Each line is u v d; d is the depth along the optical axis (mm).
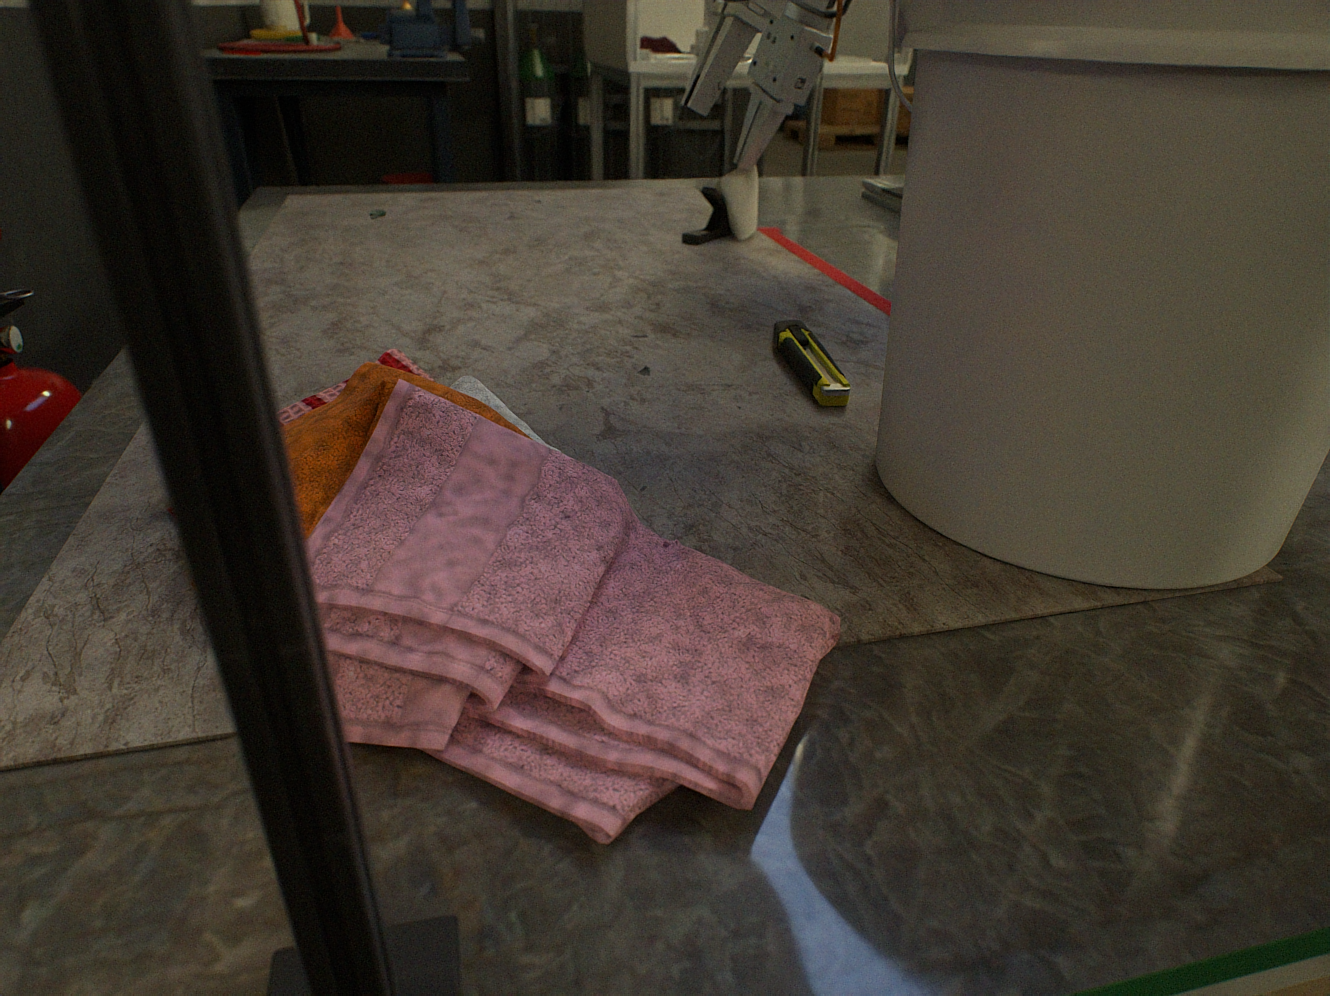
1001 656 453
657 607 451
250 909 318
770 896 327
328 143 4395
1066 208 423
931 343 514
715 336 879
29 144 1228
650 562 486
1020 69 417
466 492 460
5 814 352
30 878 327
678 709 386
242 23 2939
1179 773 385
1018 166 432
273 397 183
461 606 403
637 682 403
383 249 1156
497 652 393
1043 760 390
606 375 779
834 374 742
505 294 989
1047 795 373
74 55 135
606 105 4469
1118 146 399
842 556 528
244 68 2024
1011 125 429
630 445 655
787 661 410
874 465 635
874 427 694
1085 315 438
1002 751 395
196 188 147
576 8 4390
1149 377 439
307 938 238
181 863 334
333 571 420
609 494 489
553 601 422
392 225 1281
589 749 371
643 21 3652
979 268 468
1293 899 331
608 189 1574
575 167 4547
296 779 217
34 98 1260
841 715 412
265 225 1275
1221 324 419
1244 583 513
